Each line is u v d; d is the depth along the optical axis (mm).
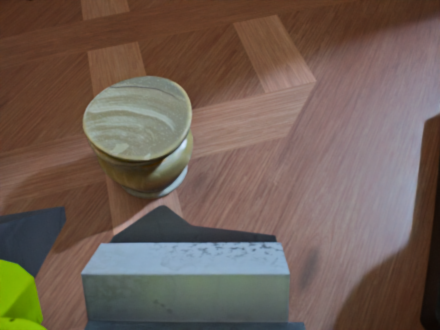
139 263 68
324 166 210
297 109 233
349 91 241
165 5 290
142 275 65
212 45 265
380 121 228
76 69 253
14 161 213
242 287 65
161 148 161
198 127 226
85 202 199
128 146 162
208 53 261
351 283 175
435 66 254
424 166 210
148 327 66
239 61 256
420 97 238
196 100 238
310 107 234
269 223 192
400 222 192
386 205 197
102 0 295
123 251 72
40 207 198
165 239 82
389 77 248
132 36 271
